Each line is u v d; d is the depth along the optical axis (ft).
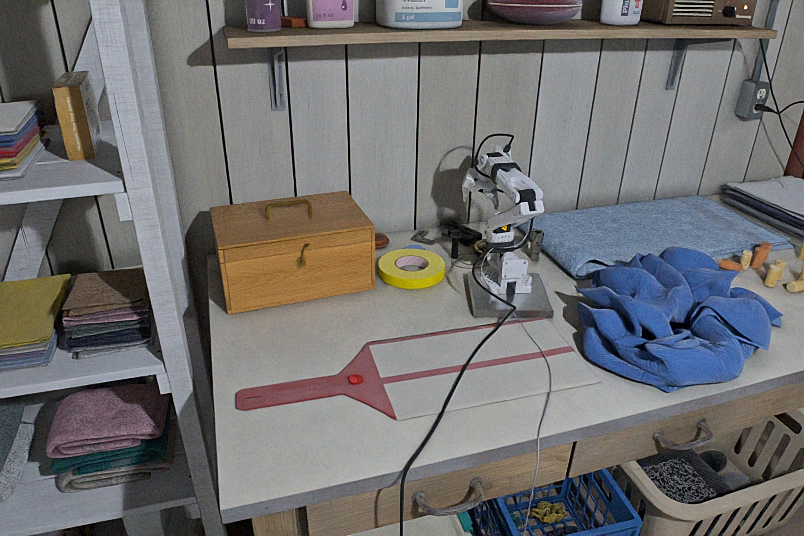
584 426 2.928
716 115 5.407
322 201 4.240
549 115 4.884
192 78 3.940
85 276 3.598
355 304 3.931
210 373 5.066
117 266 4.384
